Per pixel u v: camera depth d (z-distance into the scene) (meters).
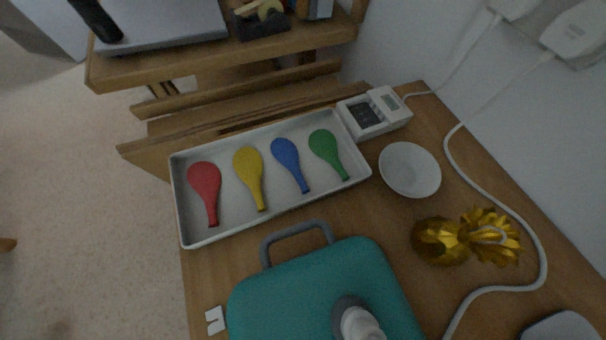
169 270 1.037
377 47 0.545
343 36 0.562
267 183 0.316
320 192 0.313
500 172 0.345
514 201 0.322
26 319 0.927
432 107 0.406
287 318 0.142
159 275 1.026
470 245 0.197
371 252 0.166
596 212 0.267
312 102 0.515
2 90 1.522
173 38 0.452
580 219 0.283
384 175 0.311
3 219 1.116
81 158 1.298
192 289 0.252
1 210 1.136
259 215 0.293
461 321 0.248
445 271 0.272
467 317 0.250
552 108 0.275
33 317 0.932
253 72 1.300
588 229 0.279
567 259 0.286
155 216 1.155
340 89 0.547
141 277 1.019
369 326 0.108
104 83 0.440
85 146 1.338
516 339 0.238
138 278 1.016
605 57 0.224
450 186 0.329
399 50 0.480
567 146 0.273
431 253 0.253
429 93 0.423
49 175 1.239
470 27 0.333
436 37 0.390
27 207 1.149
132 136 1.386
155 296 0.986
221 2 0.584
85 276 1.011
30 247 1.059
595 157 0.253
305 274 0.156
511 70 0.302
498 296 0.262
